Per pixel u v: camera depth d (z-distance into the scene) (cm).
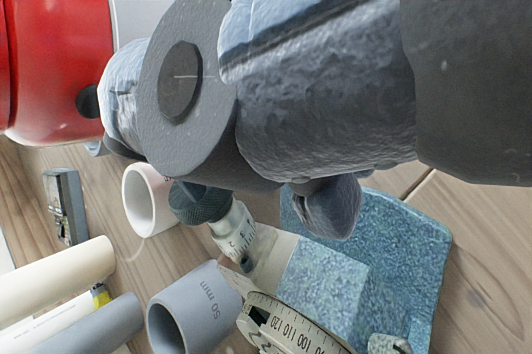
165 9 16.3
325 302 12.0
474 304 15.3
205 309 23.3
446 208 15.4
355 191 7.3
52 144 15.2
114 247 41.4
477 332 15.5
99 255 40.1
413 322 16.4
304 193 6.9
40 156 54.6
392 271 16.9
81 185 45.0
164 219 27.2
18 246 53.6
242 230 13.4
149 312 24.3
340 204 6.9
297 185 6.8
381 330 11.8
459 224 15.2
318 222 7.3
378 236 17.1
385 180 17.1
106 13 13.6
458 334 16.1
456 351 16.3
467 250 15.1
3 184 58.2
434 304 15.8
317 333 11.7
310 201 7.0
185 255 31.0
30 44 11.7
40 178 56.8
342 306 11.7
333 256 13.0
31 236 55.8
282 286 13.0
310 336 11.7
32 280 34.1
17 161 62.5
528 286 13.8
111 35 13.9
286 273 13.2
